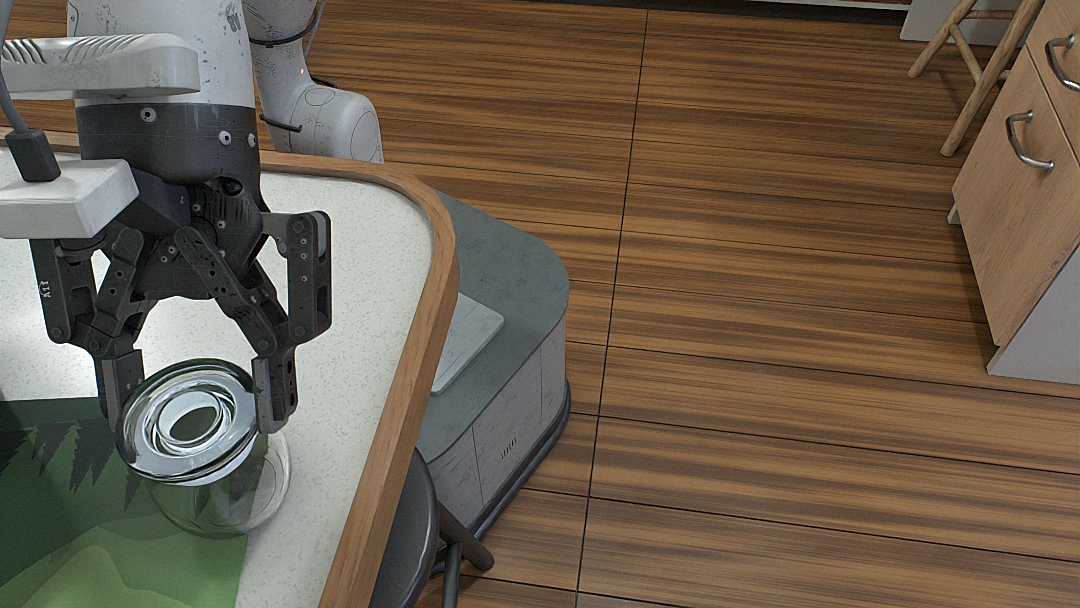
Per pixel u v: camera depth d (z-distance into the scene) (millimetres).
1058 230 1165
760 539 1192
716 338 1441
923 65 1927
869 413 1333
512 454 1170
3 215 280
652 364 1405
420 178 1740
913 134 1818
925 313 1473
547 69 2007
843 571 1158
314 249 360
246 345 506
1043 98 1251
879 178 1721
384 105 1916
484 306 1091
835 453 1285
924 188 1698
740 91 1935
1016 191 1307
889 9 2089
